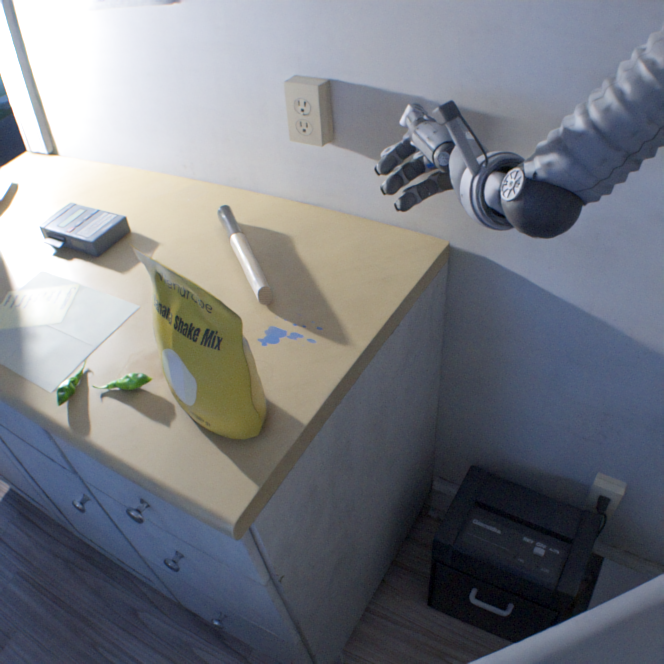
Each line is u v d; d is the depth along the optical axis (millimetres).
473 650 1464
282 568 841
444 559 1269
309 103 883
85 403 768
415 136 688
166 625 1471
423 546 1652
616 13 620
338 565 1092
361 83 856
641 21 613
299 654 1116
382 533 1312
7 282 953
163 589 1360
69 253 1003
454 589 1369
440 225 1005
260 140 1026
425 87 819
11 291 925
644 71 406
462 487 1294
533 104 769
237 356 611
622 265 900
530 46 705
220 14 844
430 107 842
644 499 1287
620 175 488
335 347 841
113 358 824
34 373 803
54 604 1479
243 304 899
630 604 171
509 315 1087
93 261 982
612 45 655
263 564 800
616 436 1186
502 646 1471
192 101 1015
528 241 950
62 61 1054
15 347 839
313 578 985
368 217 1061
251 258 911
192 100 1013
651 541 1387
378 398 968
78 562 1568
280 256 980
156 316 658
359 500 1070
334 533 1005
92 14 928
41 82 1129
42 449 941
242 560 783
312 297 910
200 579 1026
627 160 468
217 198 1110
